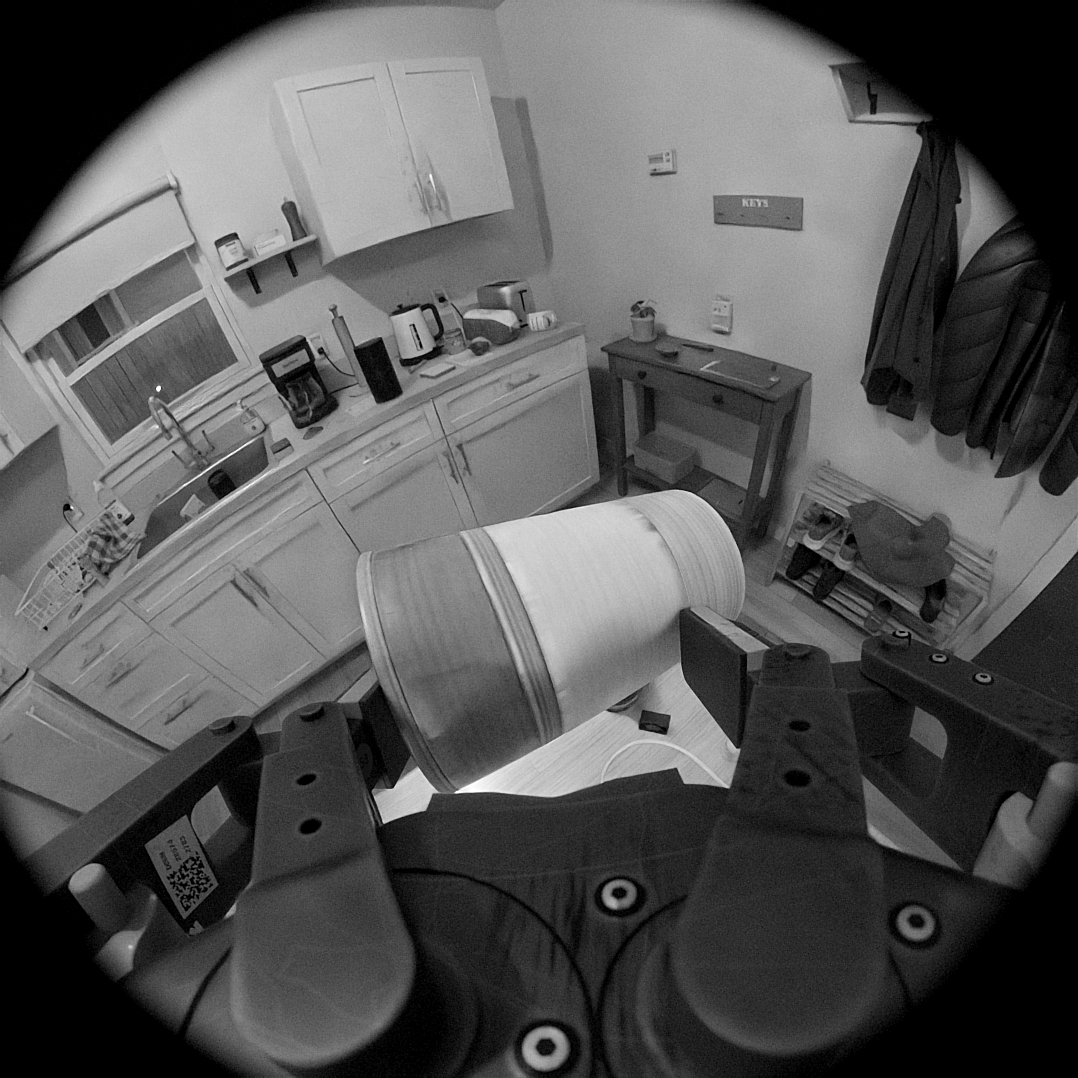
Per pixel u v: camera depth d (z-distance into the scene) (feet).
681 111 2.662
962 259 1.735
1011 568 2.542
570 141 3.861
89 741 2.953
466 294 5.444
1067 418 1.579
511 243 5.332
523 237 5.373
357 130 2.674
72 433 2.996
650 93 2.700
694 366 4.056
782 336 3.683
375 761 0.240
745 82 2.015
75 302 2.341
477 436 4.729
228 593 3.689
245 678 4.293
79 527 3.489
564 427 5.504
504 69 3.445
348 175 2.947
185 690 3.757
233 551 3.509
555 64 3.034
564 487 6.160
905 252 1.898
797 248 2.906
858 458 3.712
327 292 4.285
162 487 4.063
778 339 3.746
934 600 3.124
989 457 2.380
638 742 1.276
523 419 5.007
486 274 5.427
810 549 4.450
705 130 2.667
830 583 4.034
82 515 3.457
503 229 5.120
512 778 1.281
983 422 2.088
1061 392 1.431
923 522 3.182
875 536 3.231
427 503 4.796
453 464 4.703
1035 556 2.259
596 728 1.354
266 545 3.724
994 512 2.535
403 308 4.358
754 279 3.512
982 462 2.465
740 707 0.229
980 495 2.612
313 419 4.058
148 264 2.689
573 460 5.967
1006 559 2.567
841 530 4.124
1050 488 1.742
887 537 3.141
